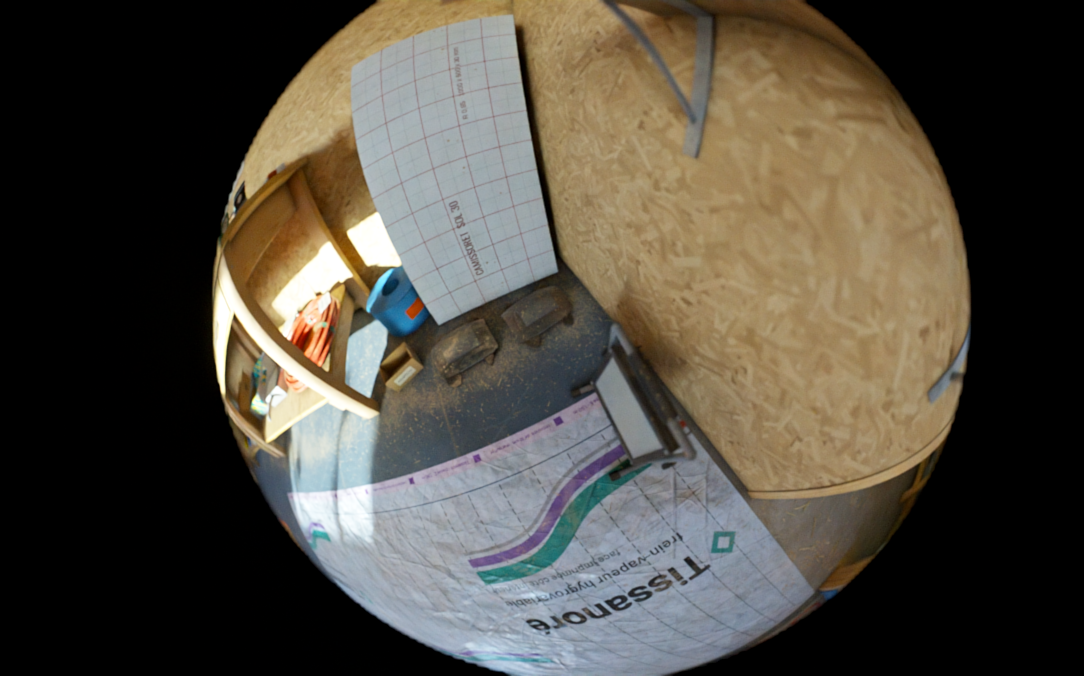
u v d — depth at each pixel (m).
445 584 0.187
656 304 0.496
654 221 0.386
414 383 0.591
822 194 0.130
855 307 0.135
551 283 0.859
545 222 0.746
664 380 0.605
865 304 0.121
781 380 0.262
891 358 0.090
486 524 0.361
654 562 0.304
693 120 0.204
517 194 0.640
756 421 0.332
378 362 0.621
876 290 0.104
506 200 0.633
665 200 0.338
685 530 0.356
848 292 0.140
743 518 0.345
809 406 0.218
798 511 0.300
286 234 0.286
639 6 0.089
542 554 0.323
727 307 0.322
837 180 0.106
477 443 0.502
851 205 0.104
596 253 0.644
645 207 0.388
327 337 0.406
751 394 0.329
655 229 0.394
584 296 0.820
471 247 0.657
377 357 0.634
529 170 0.613
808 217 0.157
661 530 0.365
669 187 0.317
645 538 0.354
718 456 0.477
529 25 0.278
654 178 0.333
